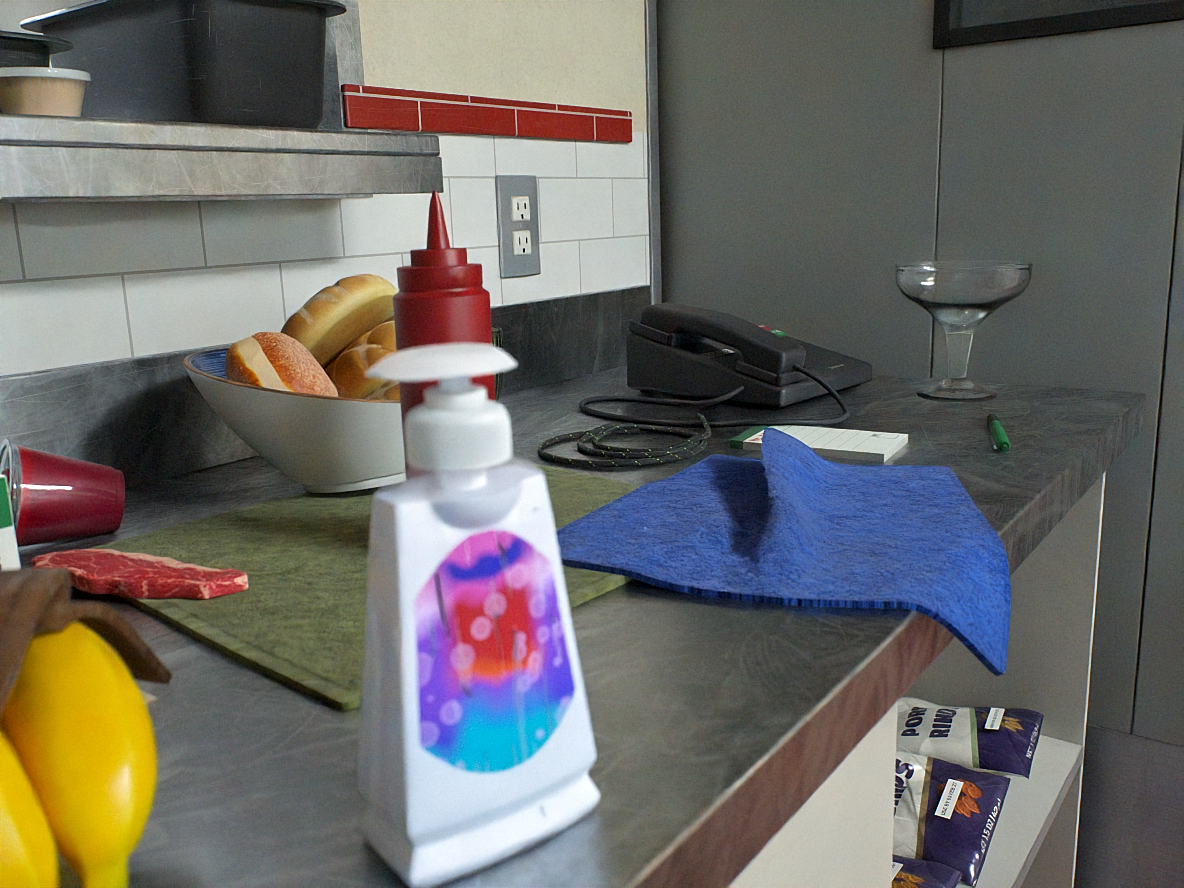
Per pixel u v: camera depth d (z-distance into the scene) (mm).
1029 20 1120
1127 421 971
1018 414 965
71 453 767
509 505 315
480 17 1115
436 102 1064
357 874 323
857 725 461
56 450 758
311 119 837
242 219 903
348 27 972
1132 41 1070
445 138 1091
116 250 814
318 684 447
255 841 342
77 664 286
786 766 401
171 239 851
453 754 313
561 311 1226
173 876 326
